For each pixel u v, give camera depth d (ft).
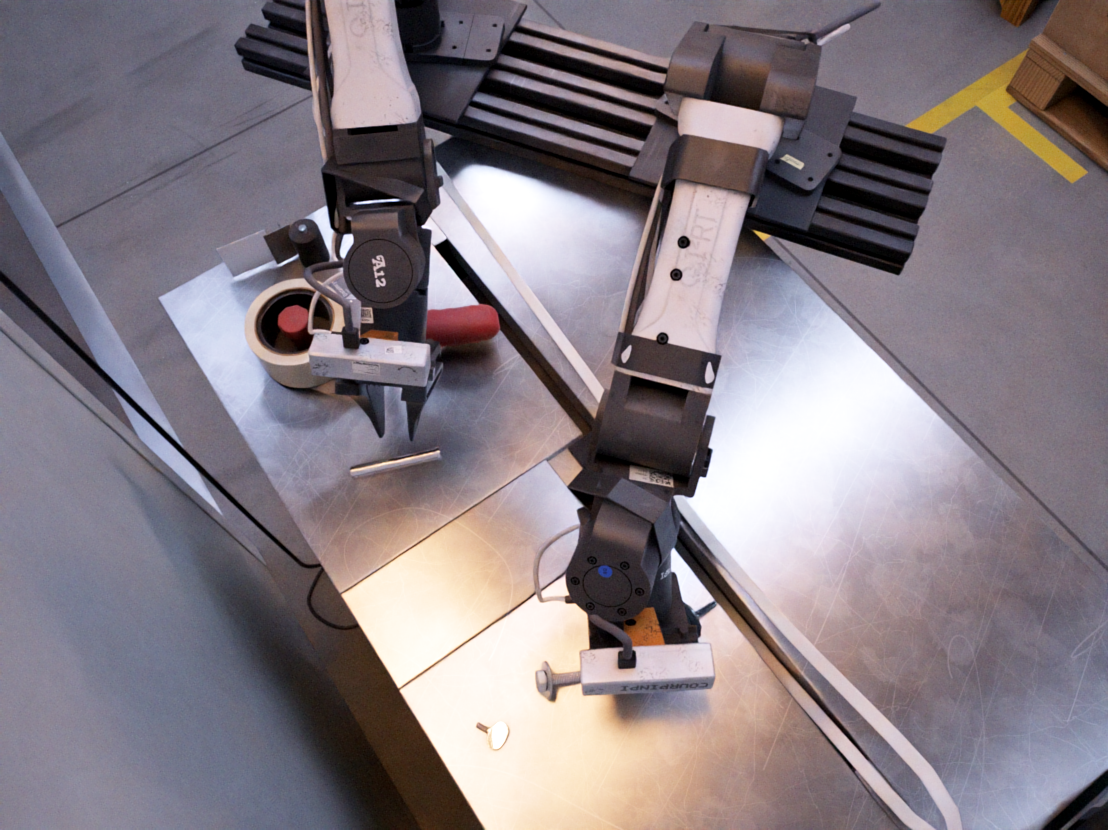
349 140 2.328
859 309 5.947
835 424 2.911
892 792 2.428
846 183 3.151
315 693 4.242
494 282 3.176
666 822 2.432
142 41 7.162
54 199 6.516
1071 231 6.161
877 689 2.562
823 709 2.591
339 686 5.016
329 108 2.430
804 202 3.097
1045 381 5.689
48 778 1.434
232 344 3.098
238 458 5.616
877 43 6.939
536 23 3.517
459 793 4.767
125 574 2.522
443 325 2.935
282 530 5.410
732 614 2.759
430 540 2.784
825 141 3.164
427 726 2.553
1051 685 2.554
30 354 3.022
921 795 2.443
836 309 5.952
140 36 7.186
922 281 6.025
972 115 6.614
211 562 3.813
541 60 3.541
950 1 7.107
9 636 1.612
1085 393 5.647
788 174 3.108
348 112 2.300
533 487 2.848
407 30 3.316
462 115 3.325
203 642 2.870
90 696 1.784
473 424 2.946
